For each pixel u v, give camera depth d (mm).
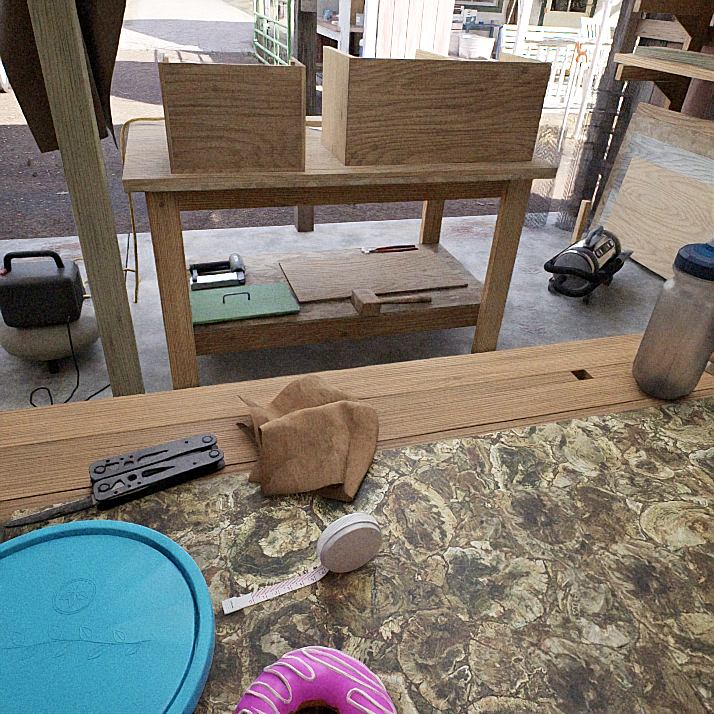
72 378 2116
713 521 532
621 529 518
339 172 1718
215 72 1507
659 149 3117
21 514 495
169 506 512
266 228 3476
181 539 483
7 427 587
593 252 2770
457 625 431
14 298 1972
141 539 393
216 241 3265
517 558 485
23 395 2018
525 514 527
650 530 519
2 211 3490
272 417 586
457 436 614
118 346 1760
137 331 2413
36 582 360
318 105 6962
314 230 3492
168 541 388
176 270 1777
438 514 521
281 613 432
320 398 625
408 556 481
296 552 478
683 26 2867
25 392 2032
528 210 3706
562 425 639
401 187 1884
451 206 4035
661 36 3206
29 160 4293
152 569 372
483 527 511
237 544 482
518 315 2720
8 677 311
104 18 1391
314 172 1703
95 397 2031
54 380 2100
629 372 738
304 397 624
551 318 2713
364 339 2460
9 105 5996
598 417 654
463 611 441
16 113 5710
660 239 3113
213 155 1616
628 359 765
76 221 1534
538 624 436
